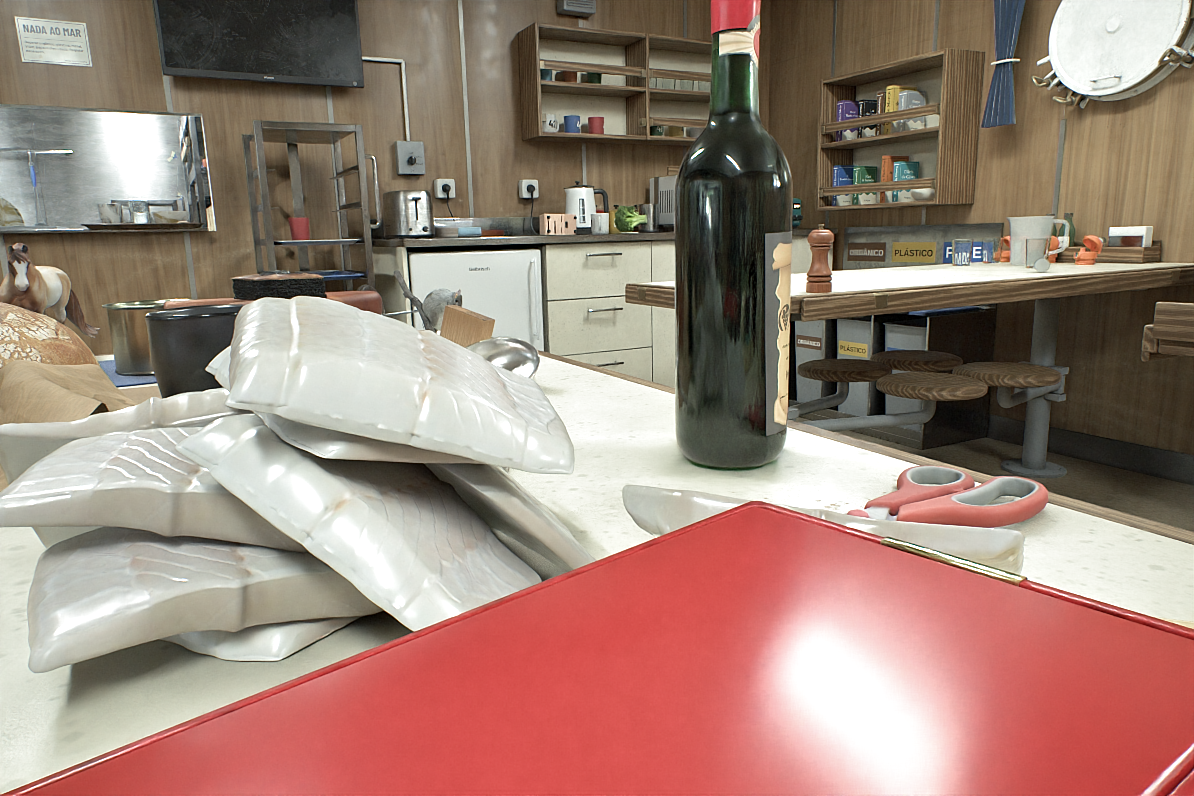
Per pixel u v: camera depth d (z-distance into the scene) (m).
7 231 2.923
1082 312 3.055
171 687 0.286
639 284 2.427
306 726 0.111
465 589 0.286
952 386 2.293
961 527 0.259
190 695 0.280
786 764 0.093
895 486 0.483
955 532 0.259
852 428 2.353
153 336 0.541
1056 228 3.107
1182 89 2.692
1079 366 3.088
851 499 0.462
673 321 3.697
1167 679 0.101
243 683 0.287
